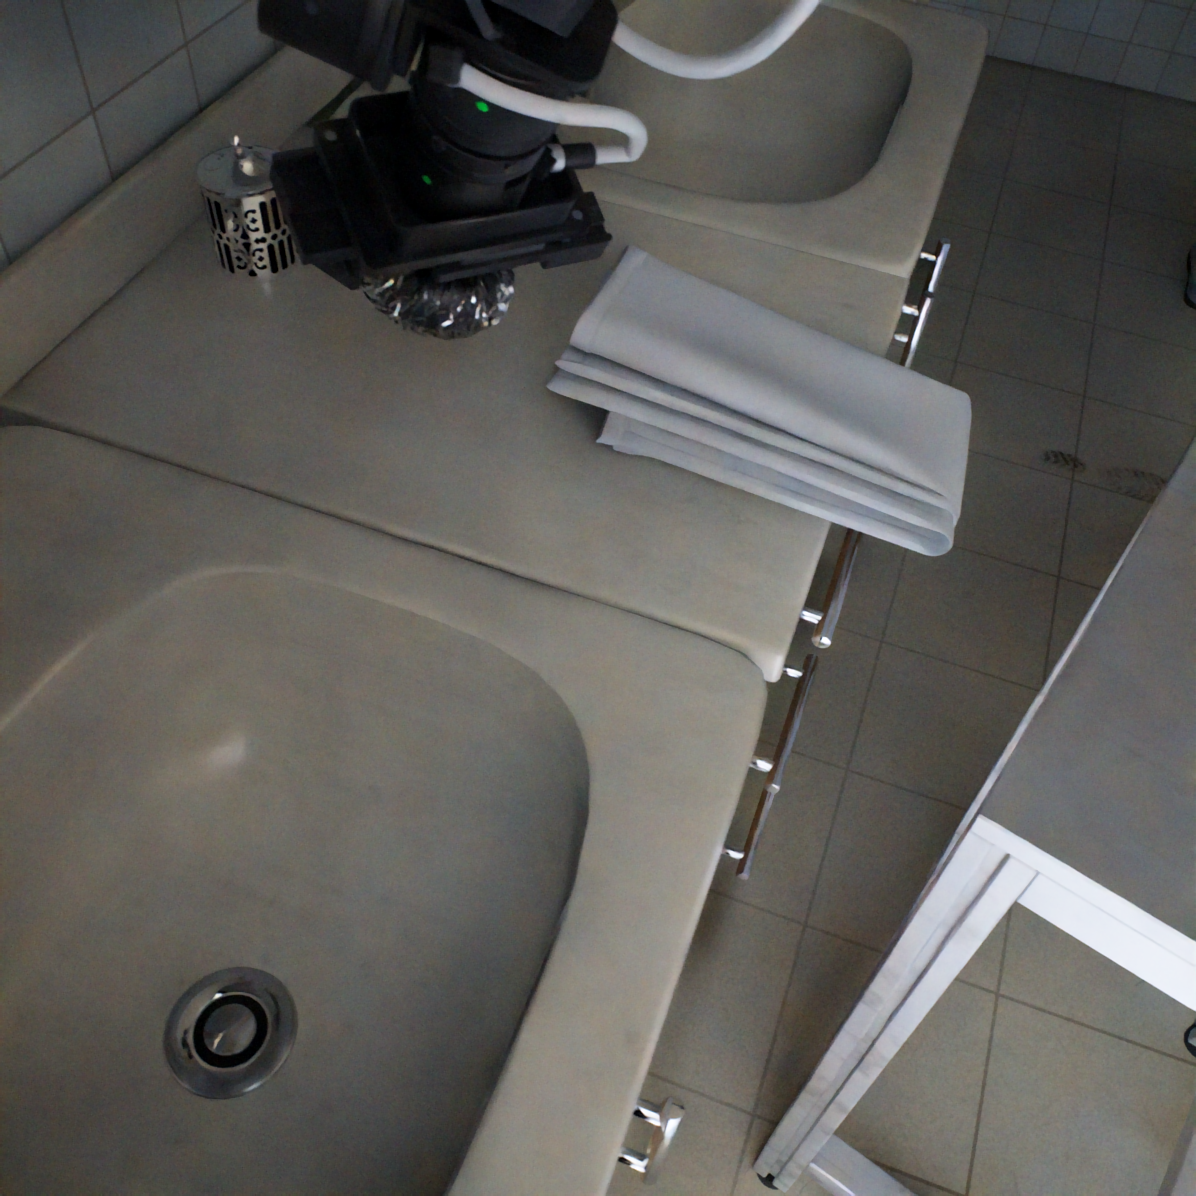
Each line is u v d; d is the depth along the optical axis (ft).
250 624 2.055
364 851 2.117
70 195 2.280
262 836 2.126
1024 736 2.023
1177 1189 3.423
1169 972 1.875
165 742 2.096
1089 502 5.984
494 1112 1.421
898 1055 4.090
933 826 4.697
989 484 6.027
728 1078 4.007
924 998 2.394
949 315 6.970
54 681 1.817
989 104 8.763
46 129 2.165
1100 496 6.018
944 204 7.787
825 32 3.629
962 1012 4.204
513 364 2.344
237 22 2.609
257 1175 1.765
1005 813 1.920
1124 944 1.900
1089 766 1.989
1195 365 6.797
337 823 2.146
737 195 3.657
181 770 2.138
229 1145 1.791
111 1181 1.746
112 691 1.944
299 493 2.077
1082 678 2.113
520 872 2.062
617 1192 3.752
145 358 2.293
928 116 3.126
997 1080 4.052
